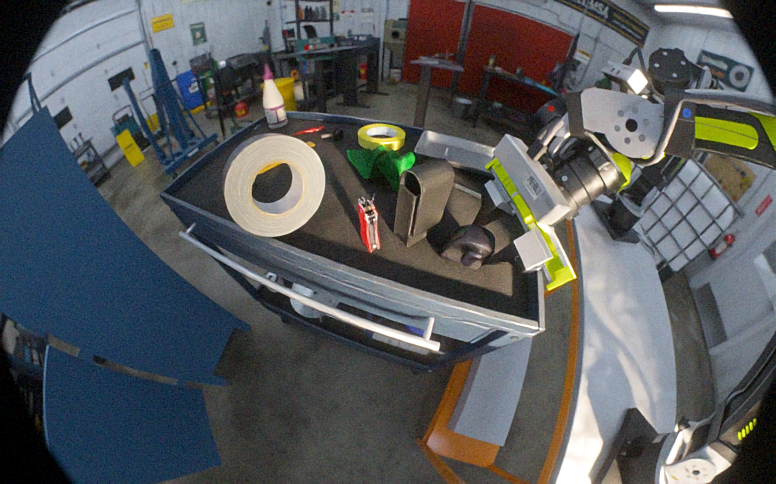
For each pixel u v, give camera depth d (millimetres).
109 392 195
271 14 3557
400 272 300
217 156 475
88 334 189
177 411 419
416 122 1878
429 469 642
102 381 190
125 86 884
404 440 731
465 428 596
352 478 598
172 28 1889
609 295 296
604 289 304
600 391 192
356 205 375
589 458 133
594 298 292
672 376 172
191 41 2524
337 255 309
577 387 206
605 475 101
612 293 298
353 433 737
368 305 336
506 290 291
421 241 336
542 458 621
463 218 375
